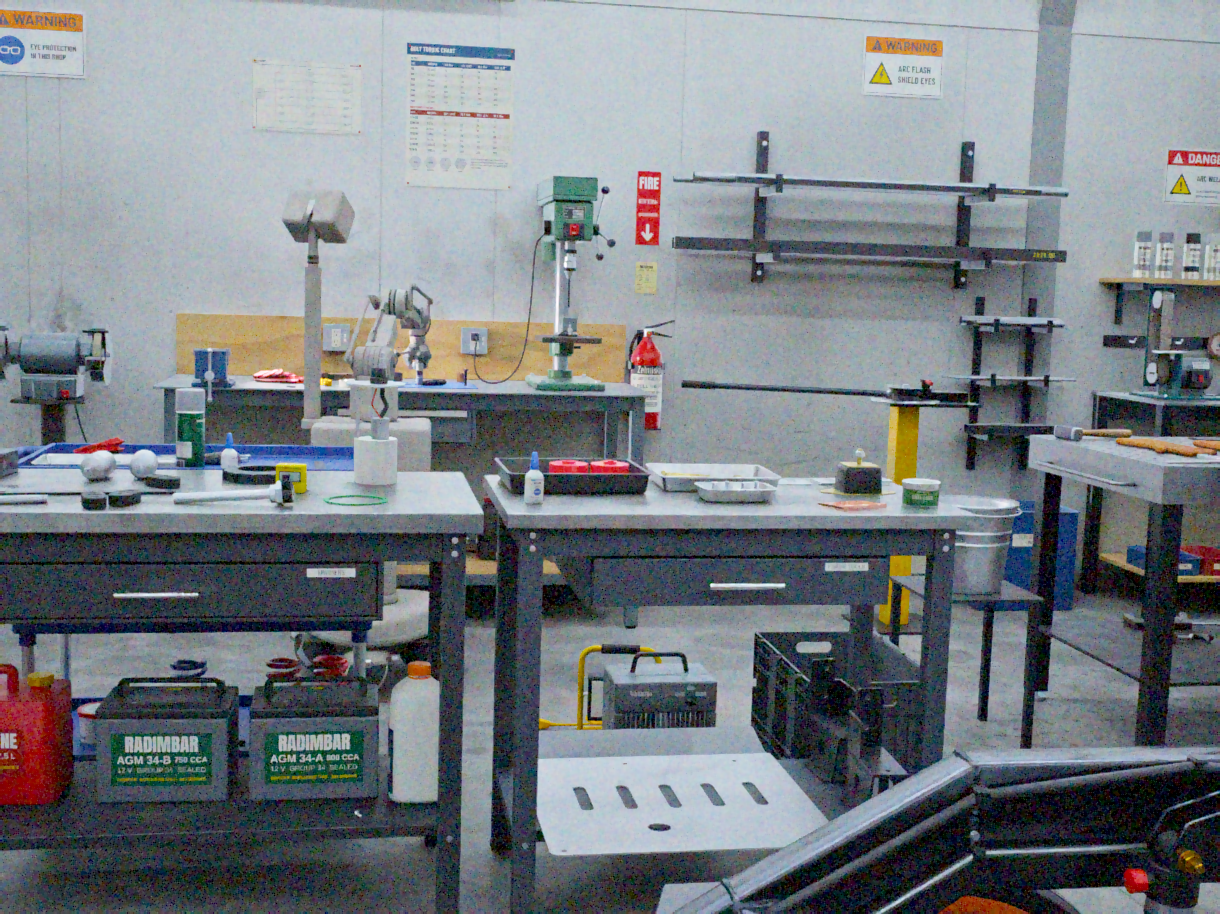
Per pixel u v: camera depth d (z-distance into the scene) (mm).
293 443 5888
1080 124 6283
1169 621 4004
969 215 6201
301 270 5811
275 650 5081
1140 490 4040
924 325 6275
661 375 5997
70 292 5675
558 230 5459
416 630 4592
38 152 5594
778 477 3158
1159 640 4006
